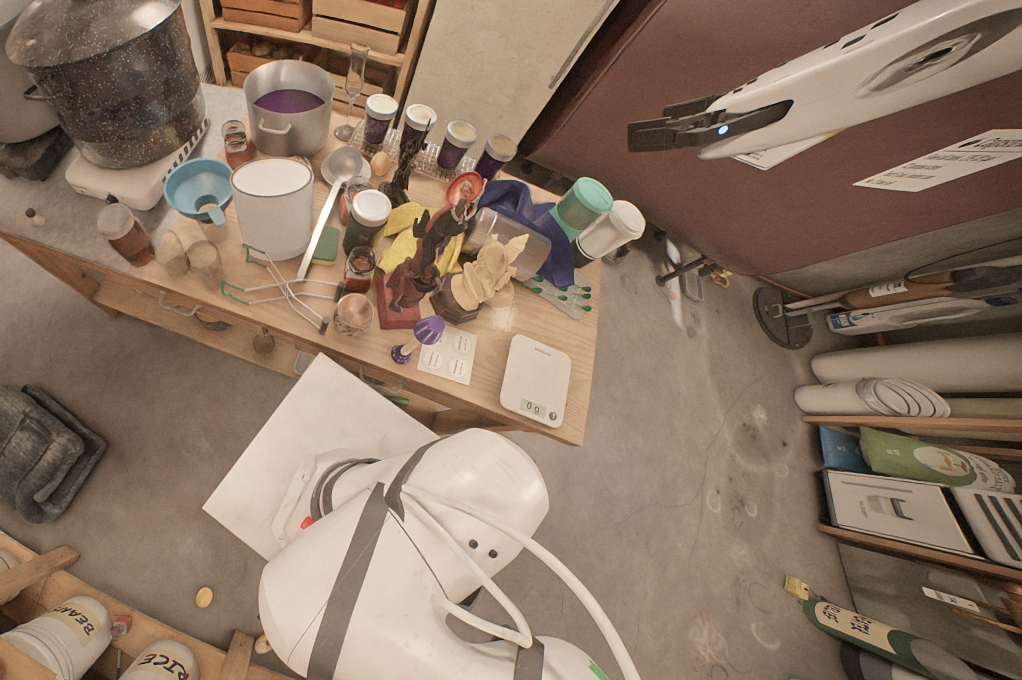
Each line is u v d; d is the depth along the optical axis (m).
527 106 1.152
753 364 1.545
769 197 0.911
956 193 0.804
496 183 0.672
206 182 0.594
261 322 0.643
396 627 0.168
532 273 0.601
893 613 1.173
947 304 1.390
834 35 0.643
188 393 1.471
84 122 0.511
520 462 0.214
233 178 0.505
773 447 1.418
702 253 1.320
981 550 1.113
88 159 0.626
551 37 0.878
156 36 0.431
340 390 0.607
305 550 0.219
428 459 0.240
